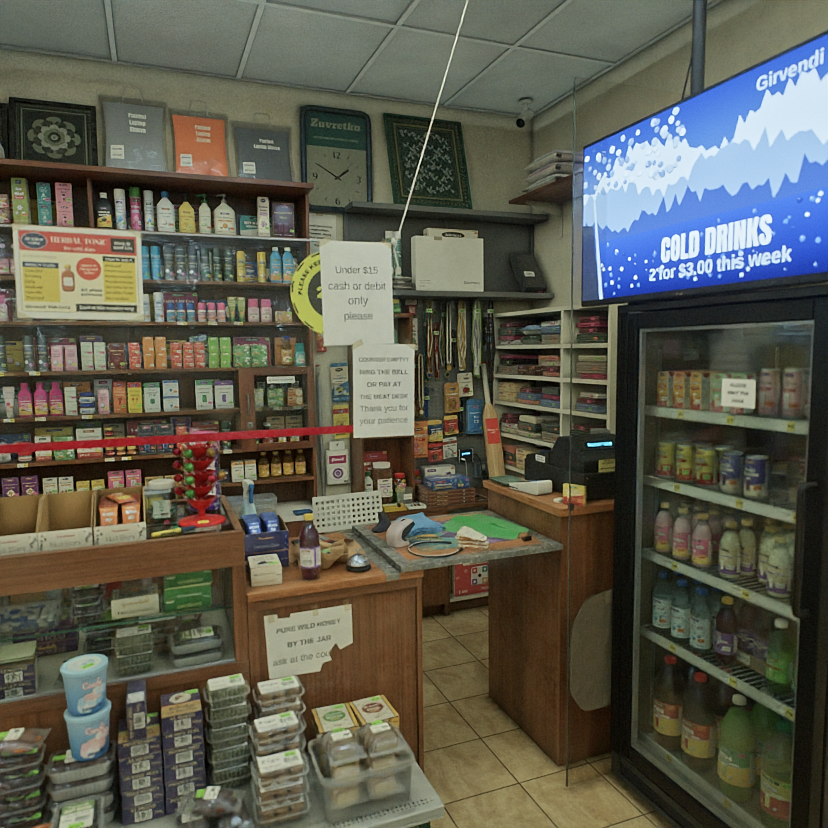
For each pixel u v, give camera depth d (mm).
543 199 3921
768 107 1647
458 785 2421
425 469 4088
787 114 1600
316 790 1923
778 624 1858
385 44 3215
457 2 2848
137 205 3311
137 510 1972
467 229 4172
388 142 3873
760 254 1689
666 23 3061
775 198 1641
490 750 2628
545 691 2577
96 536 1887
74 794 1757
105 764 1774
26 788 1735
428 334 3972
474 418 4223
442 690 3095
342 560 2291
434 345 4117
